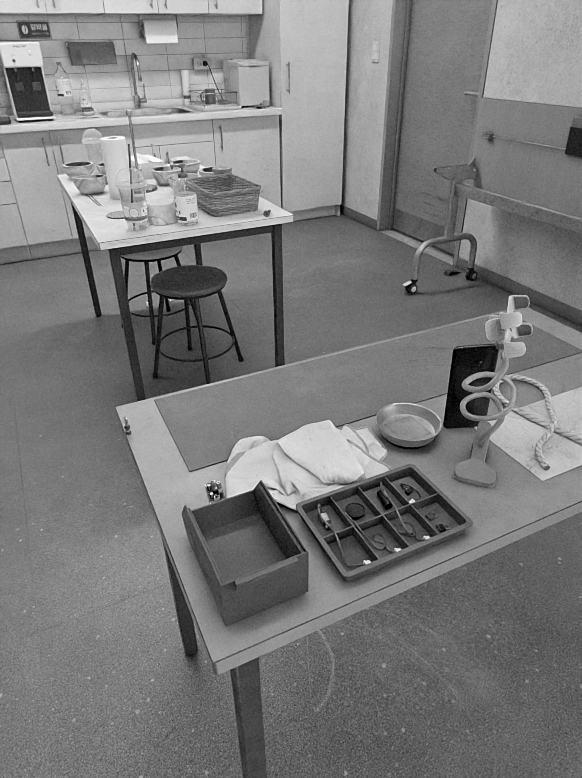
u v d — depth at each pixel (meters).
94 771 1.154
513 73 2.903
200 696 1.284
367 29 3.891
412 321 2.963
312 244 4.094
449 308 3.099
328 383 1.070
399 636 1.406
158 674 1.329
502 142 2.861
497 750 1.179
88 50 3.807
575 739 1.195
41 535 1.709
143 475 0.853
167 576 1.572
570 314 2.933
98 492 1.869
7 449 2.073
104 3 3.528
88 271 2.916
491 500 0.797
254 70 3.999
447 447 0.902
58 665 1.352
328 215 4.743
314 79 4.079
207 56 4.215
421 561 0.706
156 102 4.196
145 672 1.334
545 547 1.644
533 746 1.184
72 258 3.897
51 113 3.542
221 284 2.275
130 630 1.430
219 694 1.287
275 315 2.259
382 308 3.110
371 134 4.143
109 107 4.077
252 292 3.331
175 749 1.188
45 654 1.377
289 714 1.247
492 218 3.272
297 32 3.874
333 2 3.883
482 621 1.439
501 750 1.178
